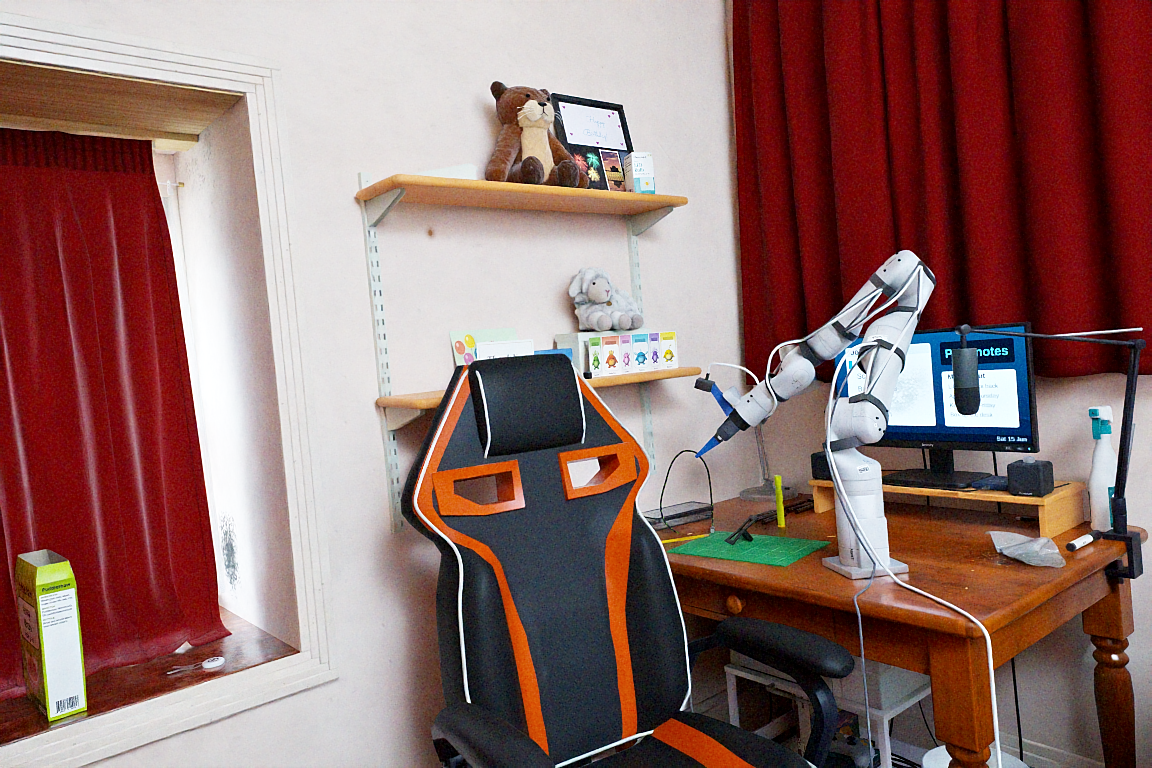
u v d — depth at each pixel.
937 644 1.412
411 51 1.907
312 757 1.718
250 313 1.758
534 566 1.616
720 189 2.588
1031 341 1.847
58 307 1.765
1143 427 1.859
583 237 2.223
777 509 2.083
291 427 1.691
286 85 1.719
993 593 1.465
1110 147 1.776
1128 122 1.753
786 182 2.440
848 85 2.203
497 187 1.807
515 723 1.467
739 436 2.616
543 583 1.616
